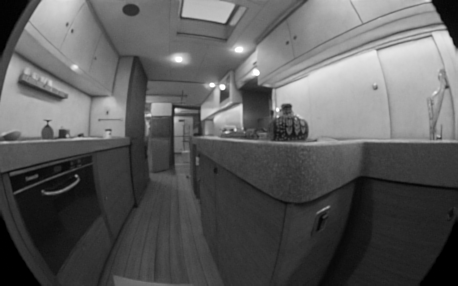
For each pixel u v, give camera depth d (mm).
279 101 1447
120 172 1216
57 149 350
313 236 239
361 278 170
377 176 241
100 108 1393
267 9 932
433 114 168
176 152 7527
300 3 749
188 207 1760
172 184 2647
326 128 908
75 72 650
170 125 4463
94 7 529
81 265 258
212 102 3383
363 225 255
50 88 503
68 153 438
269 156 255
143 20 945
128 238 925
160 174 3300
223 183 555
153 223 1275
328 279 287
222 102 2647
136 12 810
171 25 1104
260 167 282
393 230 155
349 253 263
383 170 227
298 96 1190
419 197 110
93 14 581
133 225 1150
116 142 1134
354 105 687
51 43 274
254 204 327
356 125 682
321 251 263
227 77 2394
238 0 846
